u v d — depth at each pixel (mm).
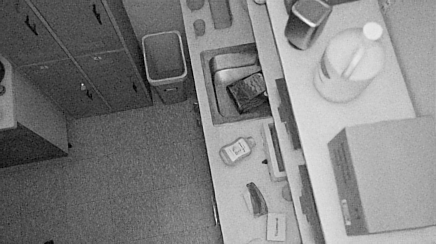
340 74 1089
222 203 1996
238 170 2039
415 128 1045
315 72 1242
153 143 3008
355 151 1030
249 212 1983
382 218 984
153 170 2953
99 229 2844
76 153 2994
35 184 2934
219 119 2111
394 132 1042
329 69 1117
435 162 1020
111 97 2769
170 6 2458
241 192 2009
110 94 2719
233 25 2261
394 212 988
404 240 1143
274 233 1896
